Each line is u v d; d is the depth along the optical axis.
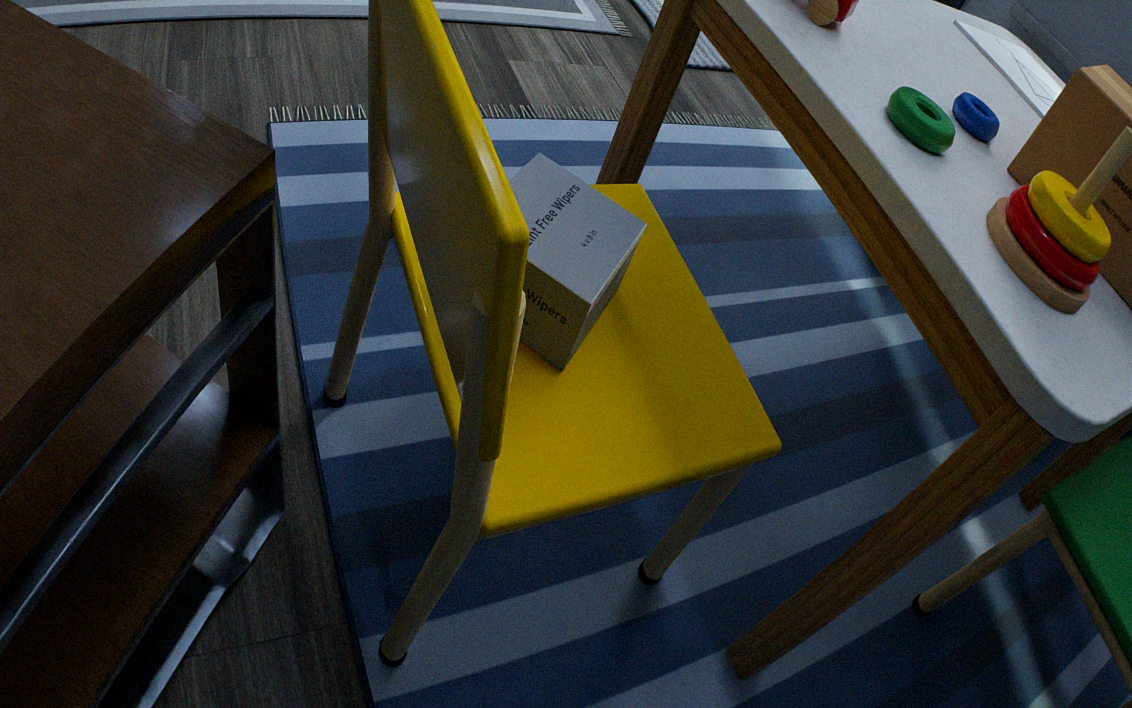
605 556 0.820
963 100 0.644
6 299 0.295
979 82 0.779
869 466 1.043
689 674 0.761
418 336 0.924
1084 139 0.555
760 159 1.483
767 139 1.549
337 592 0.702
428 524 0.775
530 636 0.734
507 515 0.499
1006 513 1.083
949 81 0.728
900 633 0.875
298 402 0.817
